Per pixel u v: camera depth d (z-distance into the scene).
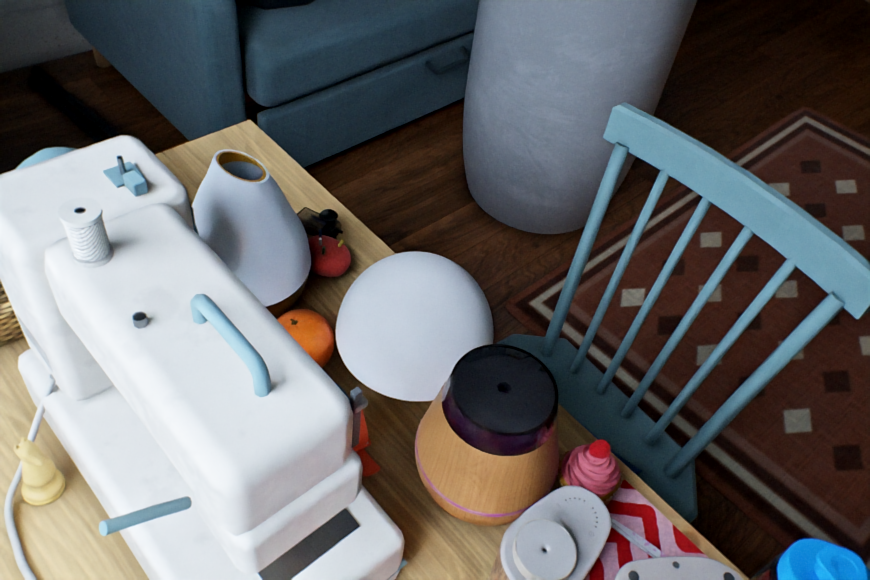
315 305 0.985
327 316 0.975
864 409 1.921
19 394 0.860
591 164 1.998
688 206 2.365
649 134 1.085
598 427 1.253
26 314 0.695
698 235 2.281
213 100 1.920
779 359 1.024
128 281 0.601
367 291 0.842
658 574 0.671
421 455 0.781
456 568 0.780
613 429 1.254
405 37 2.167
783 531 1.681
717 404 1.880
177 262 0.619
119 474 0.718
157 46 2.002
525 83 1.867
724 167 1.029
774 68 2.951
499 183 2.106
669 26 1.781
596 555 0.688
